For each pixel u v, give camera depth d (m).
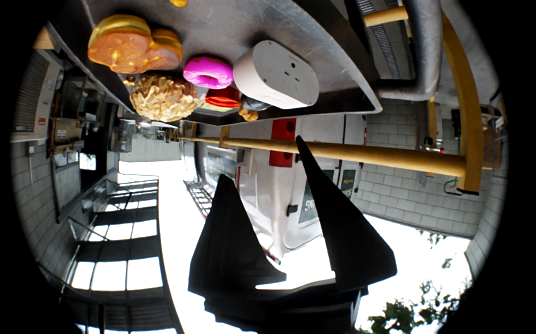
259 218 1.255
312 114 0.349
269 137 1.088
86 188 2.181
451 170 0.129
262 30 0.159
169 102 0.283
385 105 2.380
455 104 0.805
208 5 0.114
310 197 1.312
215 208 0.092
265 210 1.152
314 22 0.081
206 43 0.192
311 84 0.226
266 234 1.221
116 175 5.002
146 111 0.282
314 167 0.067
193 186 3.434
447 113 1.113
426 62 0.065
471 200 0.664
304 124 1.156
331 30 0.092
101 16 0.068
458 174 0.115
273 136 1.049
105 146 3.638
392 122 2.266
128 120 0.972
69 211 1.188
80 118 1.201
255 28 0.156
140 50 0.125
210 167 2.242
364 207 2.608
